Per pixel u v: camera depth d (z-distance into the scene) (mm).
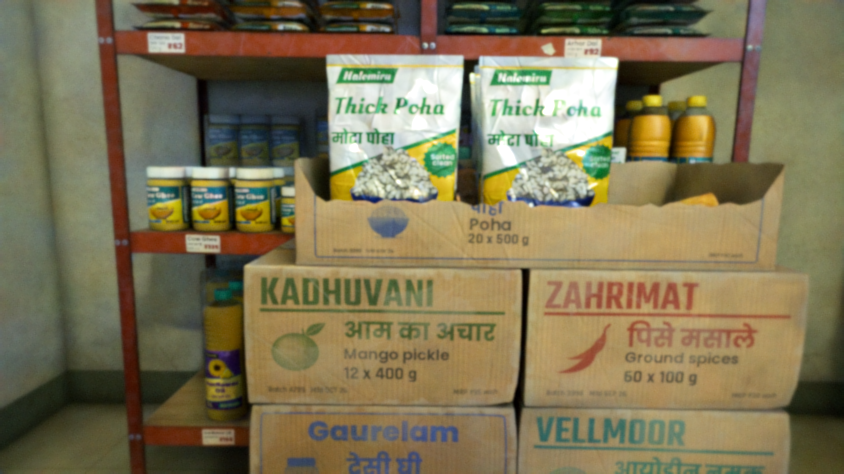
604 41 959
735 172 765
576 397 697
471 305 675
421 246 676
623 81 1281
